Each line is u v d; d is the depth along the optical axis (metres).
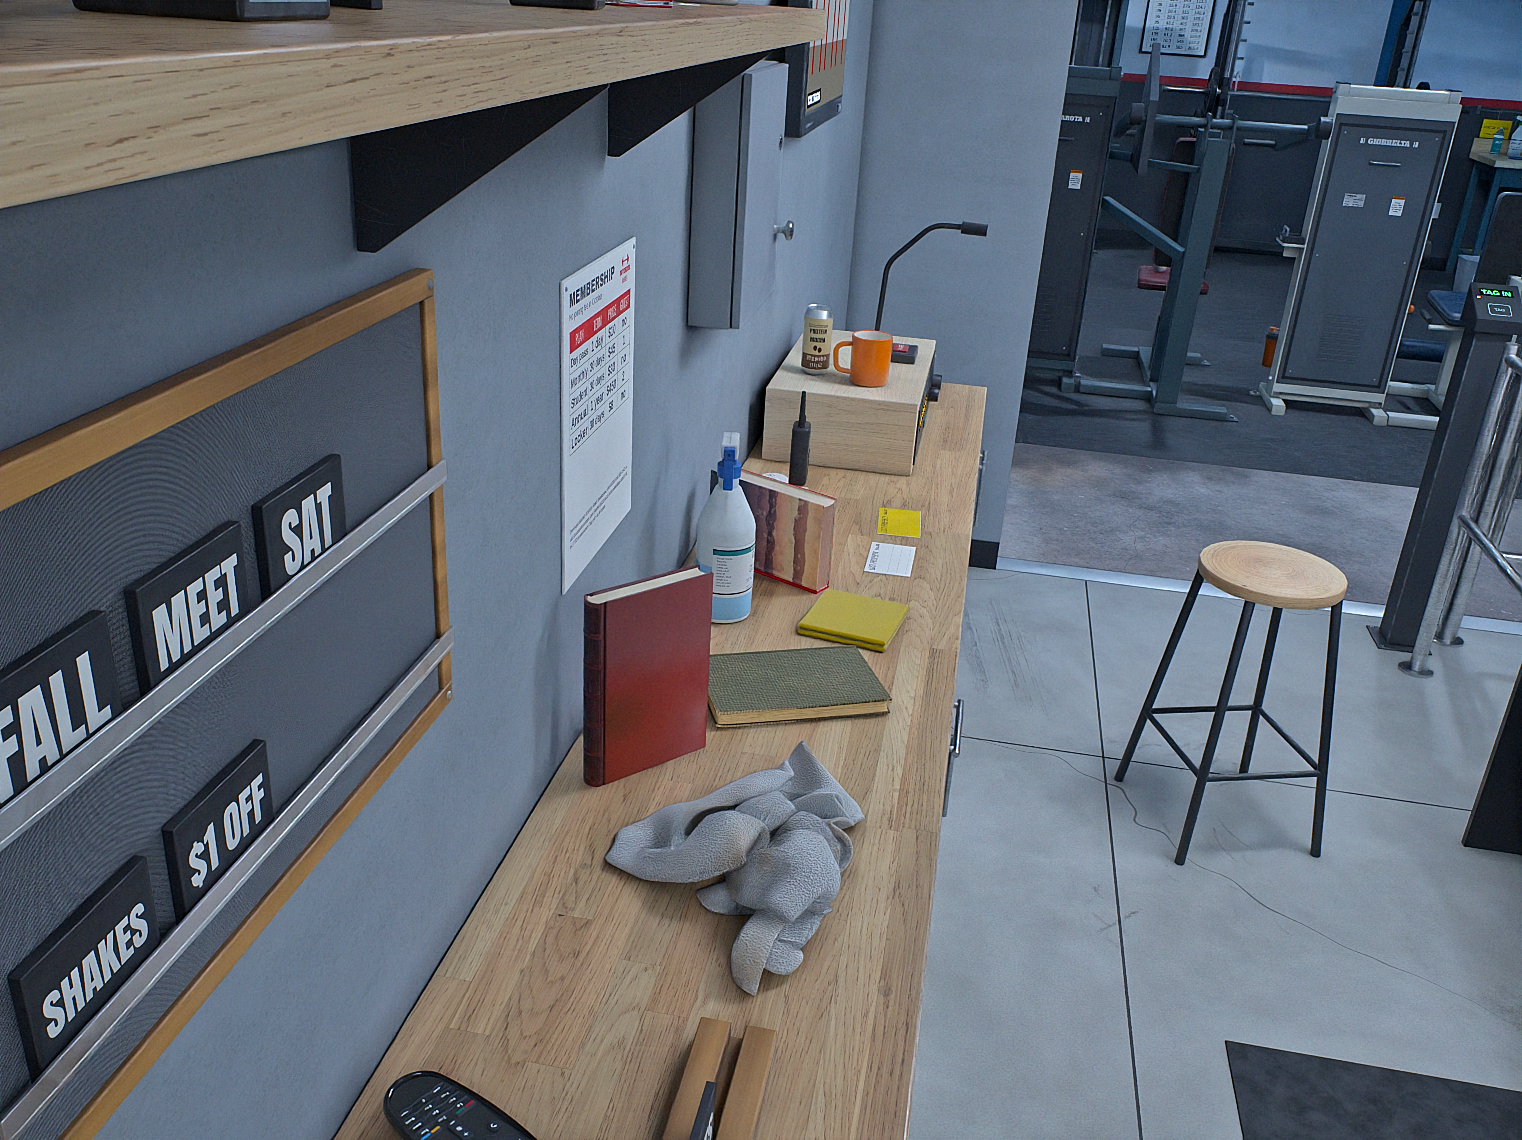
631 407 1.685
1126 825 3.097
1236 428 6.084
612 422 1.605
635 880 1.383
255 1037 0.915
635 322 1.665
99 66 0.312
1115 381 6.715
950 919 2.746
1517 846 3.072
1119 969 2.634
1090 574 4.429
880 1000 1.240
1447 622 4.088
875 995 1.246
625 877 1.387
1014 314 4.081
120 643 0.685
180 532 0.725
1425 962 2.708
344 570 0.926
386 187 0.886
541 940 1.289
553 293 1.337
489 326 1.176
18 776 0.605
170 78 0.339
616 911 1.336
